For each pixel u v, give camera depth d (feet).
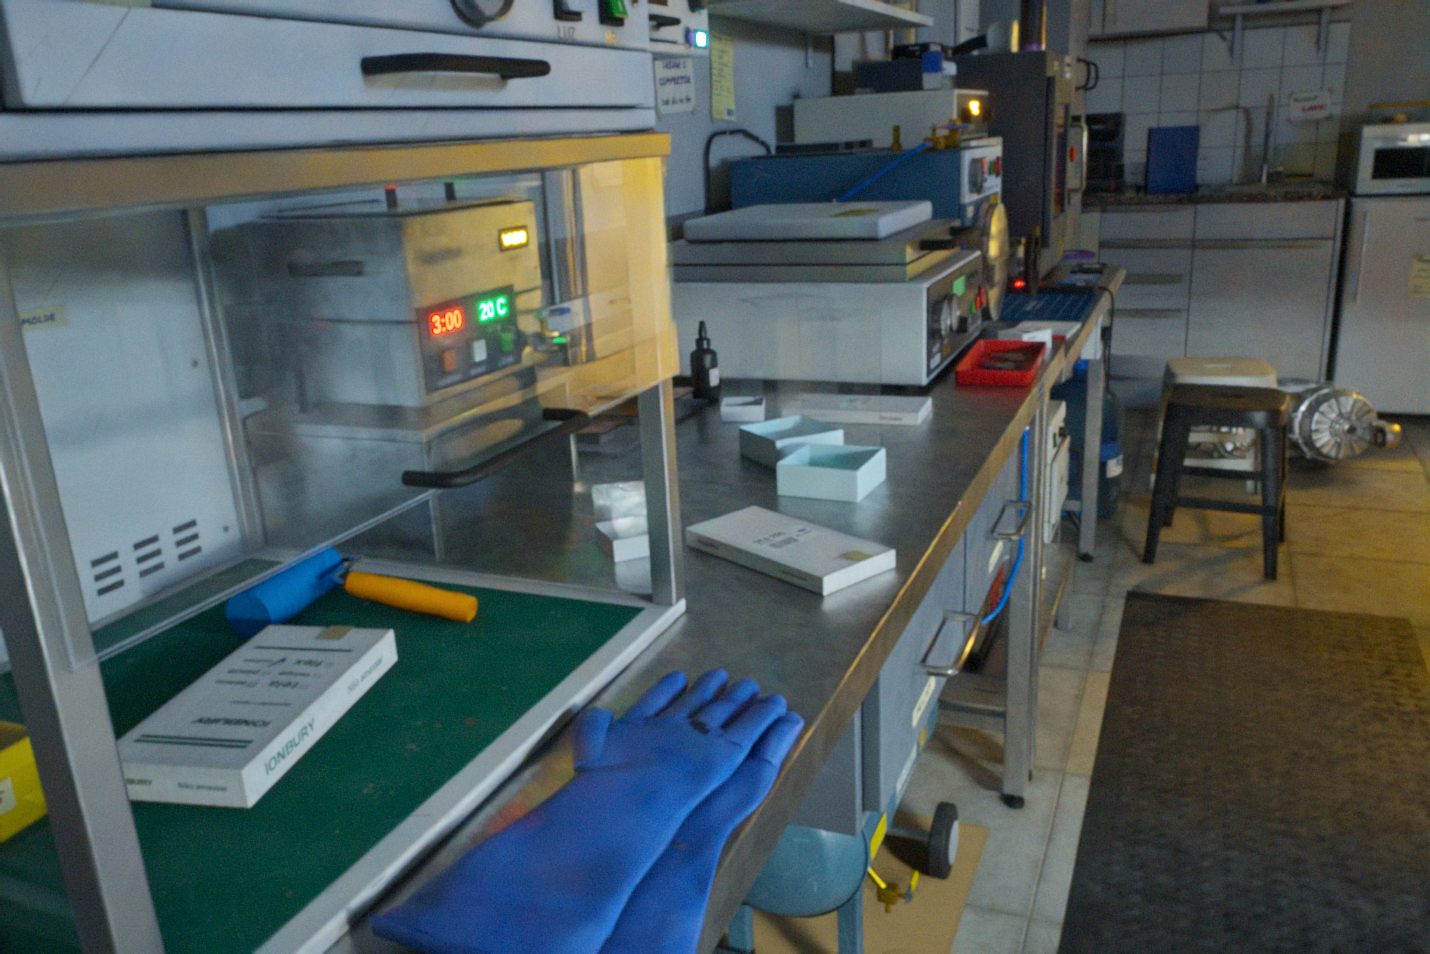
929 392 5.133
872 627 2.775
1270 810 6.655
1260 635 8.849
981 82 8.406
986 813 6.794
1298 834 6.428
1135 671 8.389
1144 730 7.587
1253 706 7.814
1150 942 5.654
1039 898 6.034
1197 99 15.731
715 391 5.173
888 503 3.670
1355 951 5.526
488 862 1.862
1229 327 14.804
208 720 2.228
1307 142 15.368
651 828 1.949
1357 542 10.621
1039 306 7.772
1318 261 14.189
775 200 6.620
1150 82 15.897
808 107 7.600
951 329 5.262
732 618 2.869
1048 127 8.322
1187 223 14.643
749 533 3.308
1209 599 9.549
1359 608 9.249
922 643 3.327
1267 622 9.064
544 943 1.666
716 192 6.934
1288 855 6.254
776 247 5.226
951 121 6.848
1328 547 10.539
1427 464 12.741
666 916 1.760
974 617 3.511
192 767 2.064
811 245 5.159
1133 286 15.116
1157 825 6.572
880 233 5.108
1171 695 8.014
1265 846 6.340
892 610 2.896
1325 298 14.276
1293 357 14.612
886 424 4.629
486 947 1.664
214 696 2.329
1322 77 15.097
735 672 2.583
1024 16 8.313
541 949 1.654
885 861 6.398
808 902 4.991
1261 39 15.233
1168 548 10.719
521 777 2.203
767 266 5.271
